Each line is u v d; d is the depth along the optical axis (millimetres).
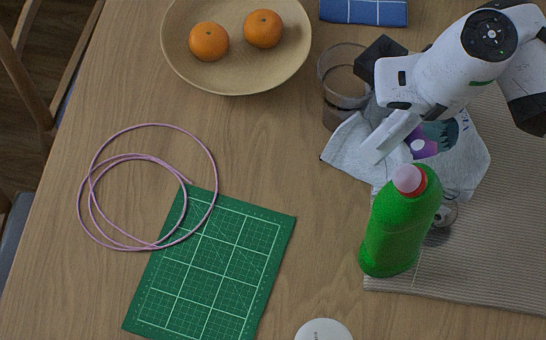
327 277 1266
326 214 1313
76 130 1365
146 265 1265
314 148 1365
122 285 1249
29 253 1266
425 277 1268
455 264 1279
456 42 1050
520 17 1084
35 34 2306
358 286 1261
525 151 1374
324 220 1308
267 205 1317
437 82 1114
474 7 1509
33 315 1222
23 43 1609
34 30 2312
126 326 1218
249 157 1353
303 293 1254
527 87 1092
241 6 1483
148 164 1342
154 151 1352
